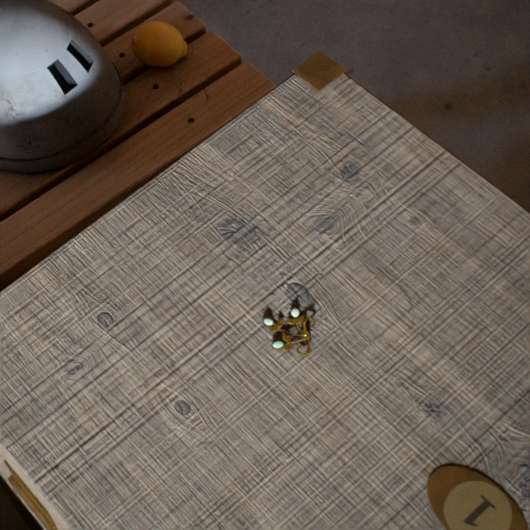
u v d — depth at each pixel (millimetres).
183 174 1187
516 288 1061
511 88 2008
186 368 1058
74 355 1081
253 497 979
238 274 1109
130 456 1015
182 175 1186
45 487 1008
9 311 1118
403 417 1002
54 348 1088
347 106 1210
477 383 1011
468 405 1001
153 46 1485
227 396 1037
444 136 1967
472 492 954
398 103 2021
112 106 1437
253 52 2133
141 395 1048
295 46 2129
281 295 1090
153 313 1096
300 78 1241
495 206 1115
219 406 1032
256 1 2208
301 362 1047
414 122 1992
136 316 1097
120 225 1160
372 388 1022
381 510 957
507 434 980
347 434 1000
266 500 976
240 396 1035
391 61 2078
